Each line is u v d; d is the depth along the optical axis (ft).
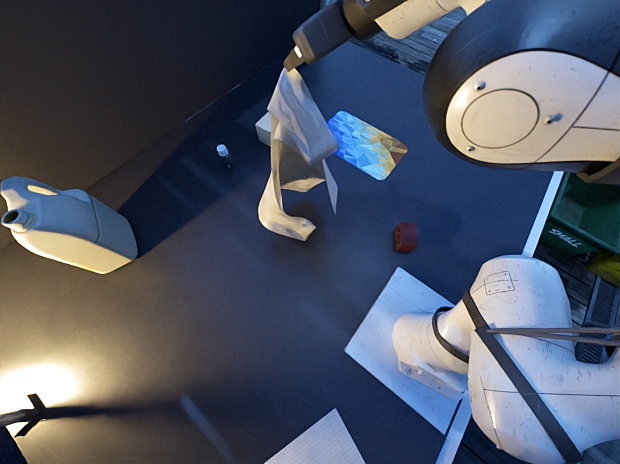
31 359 1.933
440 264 2.376
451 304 2.176
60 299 2.144
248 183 2.744
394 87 3.560
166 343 2.014
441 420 1.800
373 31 0.757
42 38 1.798
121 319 2.086
